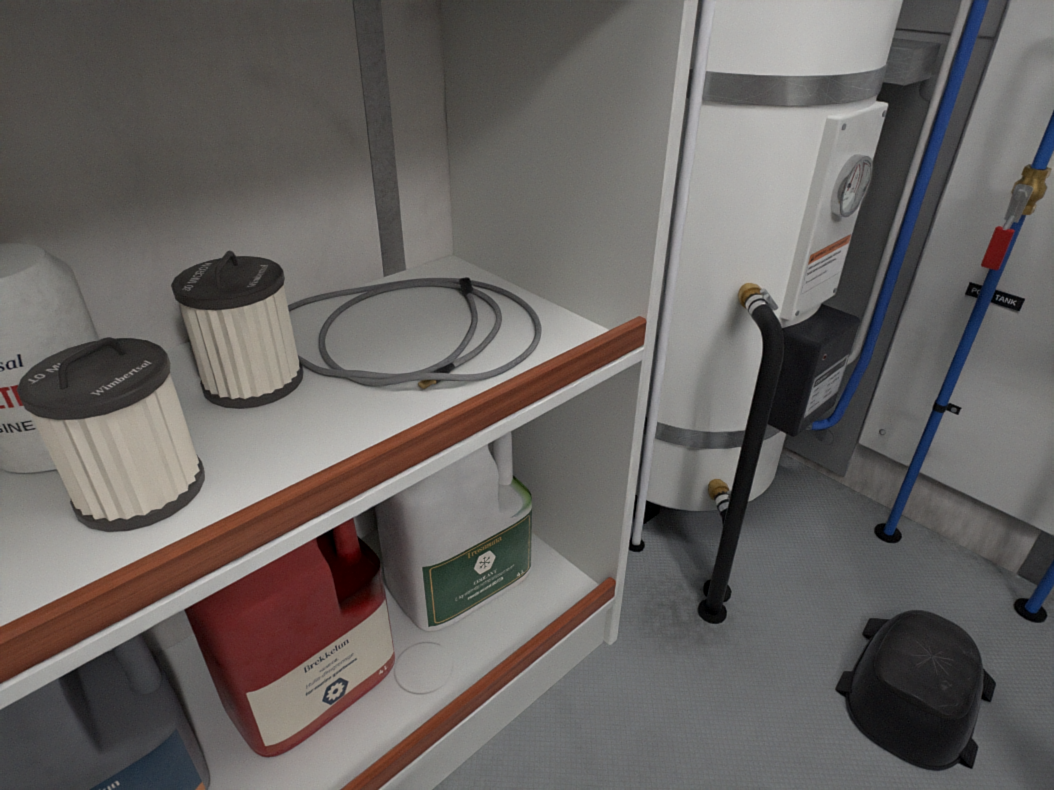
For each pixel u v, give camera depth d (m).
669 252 0.805
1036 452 0.938
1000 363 0.930
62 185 0.547
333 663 0.688
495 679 0.741
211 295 0.526
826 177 0.743
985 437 0.980
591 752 0.803
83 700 0.575
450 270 0.810
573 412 0.791
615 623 0.903
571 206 0.672
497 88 0.687
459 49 0.706
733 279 0.811
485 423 0.551
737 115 0.716
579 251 0.687
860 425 1.123
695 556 1.054
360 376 0.603
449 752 0.758
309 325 0.696
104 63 0.533
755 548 1.069
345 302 0.739
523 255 0.753
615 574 0.850
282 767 0.689
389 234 0.774
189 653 0.795
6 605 0.409
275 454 0.527
